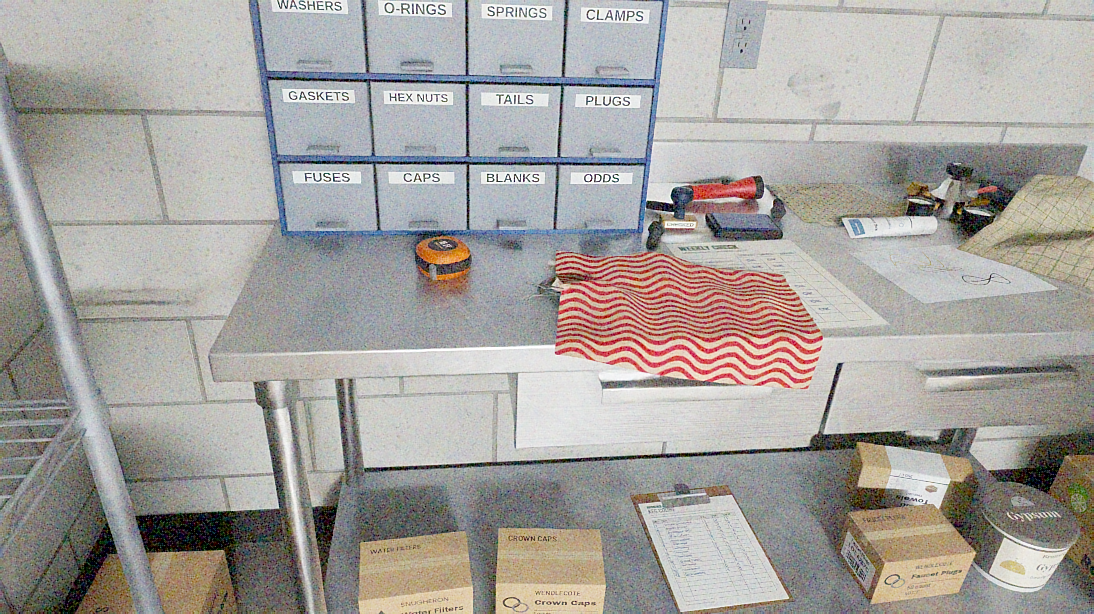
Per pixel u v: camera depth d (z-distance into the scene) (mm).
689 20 1302
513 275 1033
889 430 1041
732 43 1325
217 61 1237
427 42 1005
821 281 1059
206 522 1694
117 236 1357
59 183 1299
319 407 1590
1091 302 1043
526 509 1575
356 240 1113
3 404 705
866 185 1459
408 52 1008
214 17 1205
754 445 1801
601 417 965
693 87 1360
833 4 1320
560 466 1701
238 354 828
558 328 907
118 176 1306
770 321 944
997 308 1013
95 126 1261
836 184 1442
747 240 1184
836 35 1347
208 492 1661
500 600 1286
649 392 913
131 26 1196
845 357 938
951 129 1465
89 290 1399
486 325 908
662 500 1605
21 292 1337
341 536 1485
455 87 1038
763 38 1333
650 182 1413
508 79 1046
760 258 1120
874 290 1045
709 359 901
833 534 1553
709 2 1291
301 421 1601
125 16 1188
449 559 1307
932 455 1610
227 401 1554
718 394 928
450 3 985
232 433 1594
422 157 1084
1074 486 1741
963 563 1389
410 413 1628
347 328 886
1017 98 1451
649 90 1075
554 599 1287
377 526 1513
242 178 1335
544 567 1301
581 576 1287
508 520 1545
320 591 1082
